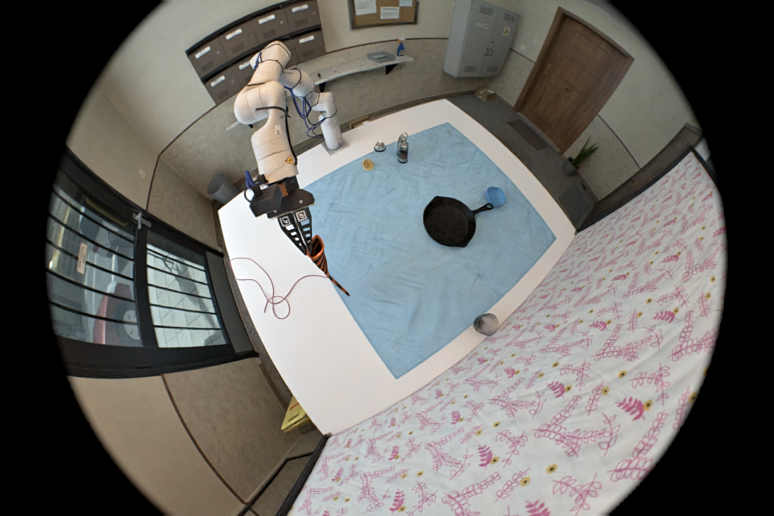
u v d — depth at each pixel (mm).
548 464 113
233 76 833
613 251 408
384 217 892
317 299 790
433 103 1163
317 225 882
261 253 845
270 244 858
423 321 766
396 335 751
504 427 255
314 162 992
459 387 522
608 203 1404
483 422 309
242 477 430
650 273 189
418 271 823
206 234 1481
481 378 489
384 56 1367
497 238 867
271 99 251
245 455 581
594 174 1723
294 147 1972
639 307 180
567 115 1675
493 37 1240
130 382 245
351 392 684
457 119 1113
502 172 984
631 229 360
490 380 448
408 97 2122
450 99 2351
